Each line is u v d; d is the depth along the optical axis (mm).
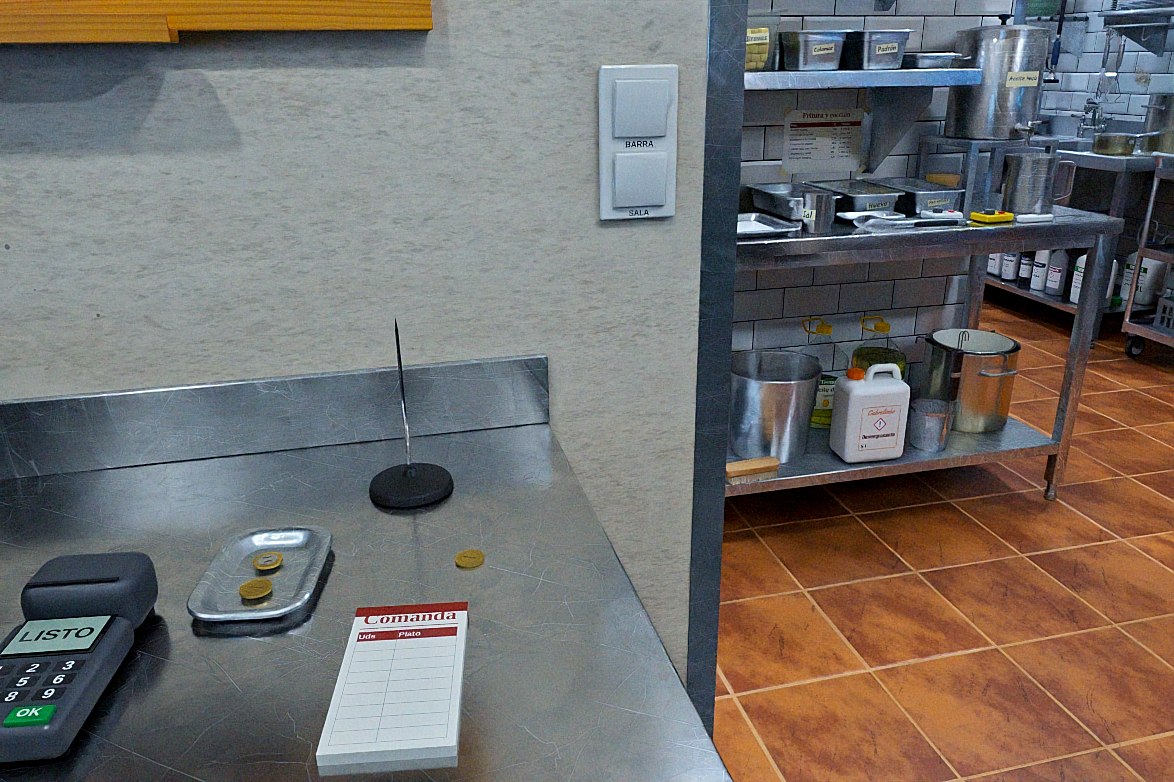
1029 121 2569
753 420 2491
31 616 599
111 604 601
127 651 594
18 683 535
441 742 512
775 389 2423
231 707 554
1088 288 2484
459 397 948
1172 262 3683
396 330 778
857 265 2904
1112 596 2241
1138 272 3870
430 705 542
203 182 828
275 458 903
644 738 524
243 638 620
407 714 535
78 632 580
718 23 890
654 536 1090
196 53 790
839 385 2517
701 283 985
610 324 977
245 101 813
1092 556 2422
